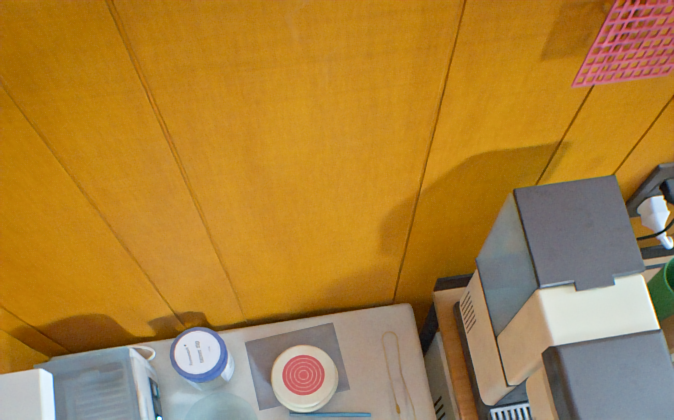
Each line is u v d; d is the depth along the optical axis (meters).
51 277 0.645
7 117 0.416
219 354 0.770
